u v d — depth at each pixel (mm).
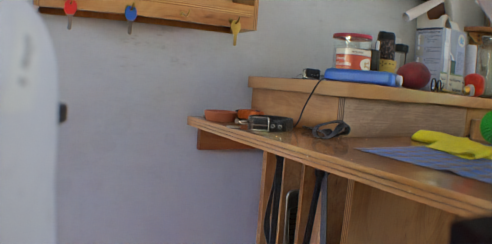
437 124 970
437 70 1329
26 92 118
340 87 787
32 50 121
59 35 832
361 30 1273
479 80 1065
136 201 975
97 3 754
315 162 596
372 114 840
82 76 870
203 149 1025
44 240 145
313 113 877
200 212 1069
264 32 1092
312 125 880
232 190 1109
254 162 1133
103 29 879
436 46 1330
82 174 899
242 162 1113
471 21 1608
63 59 844
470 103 1006
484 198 378
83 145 892
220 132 859
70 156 880
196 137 1034
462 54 1374
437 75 1330
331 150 627
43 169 134
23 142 121
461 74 1385
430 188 424
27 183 127
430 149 714
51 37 823
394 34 1246
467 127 1048
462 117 1029
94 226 928
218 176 1081
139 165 967
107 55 892
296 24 1141
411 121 912
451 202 400
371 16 1288
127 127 940
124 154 945
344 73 918
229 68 1054
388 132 874
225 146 1055
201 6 866
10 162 119
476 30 1530
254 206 1154
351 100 803
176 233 1041
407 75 948
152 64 949
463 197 388
